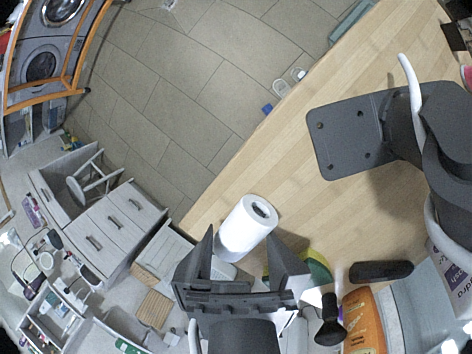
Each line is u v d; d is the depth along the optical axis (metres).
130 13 0.694
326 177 0.152
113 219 0.933
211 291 0.104
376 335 0.126
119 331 0.670
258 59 0.772
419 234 0.162
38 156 0.921
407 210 0.153
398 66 0.096
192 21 0.715
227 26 0.709
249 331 0.089
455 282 0.061
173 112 0.990
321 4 0.540
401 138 0.091
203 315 0.098
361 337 0.143
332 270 0.220
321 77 0.125
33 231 0.608
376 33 0.088
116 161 1.271
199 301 0.100
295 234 0.201
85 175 1.304
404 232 0.167
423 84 0.085
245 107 0.901
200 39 0.765
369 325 0.151
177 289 0.113
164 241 1.206
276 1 0.590
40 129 1.021
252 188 0.185
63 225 0.635
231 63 0.808
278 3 0.594
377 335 0.125
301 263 0.130
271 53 0.744
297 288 0.124
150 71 0.893
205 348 0.940
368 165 0.137
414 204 0.148
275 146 0.161
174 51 0.816
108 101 1.039
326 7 0.542
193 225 0.229
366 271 0.179
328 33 0.620
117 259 0.783
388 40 0.087
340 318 0.235
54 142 1.157
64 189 1.049
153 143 1.115
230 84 0.860
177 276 0.112
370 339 0.127
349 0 0.471
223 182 0.189
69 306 0.459
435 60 0.070
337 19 0.563
